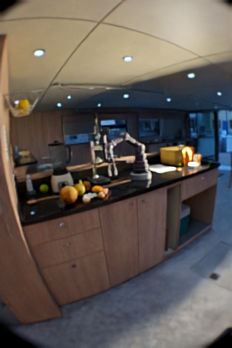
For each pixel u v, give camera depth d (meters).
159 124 5.887
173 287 1.279
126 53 1.149
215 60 1.150
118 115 4.857
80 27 0.700
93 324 0.934
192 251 1.743
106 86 2.230
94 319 0.986
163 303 1.114
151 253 1.485
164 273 1.482
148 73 1.710
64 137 4.174
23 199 1.178
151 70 1.601
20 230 0.771
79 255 1.097
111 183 1.462
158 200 1.406
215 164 1.852
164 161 2.043
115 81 2.001
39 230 0.930
